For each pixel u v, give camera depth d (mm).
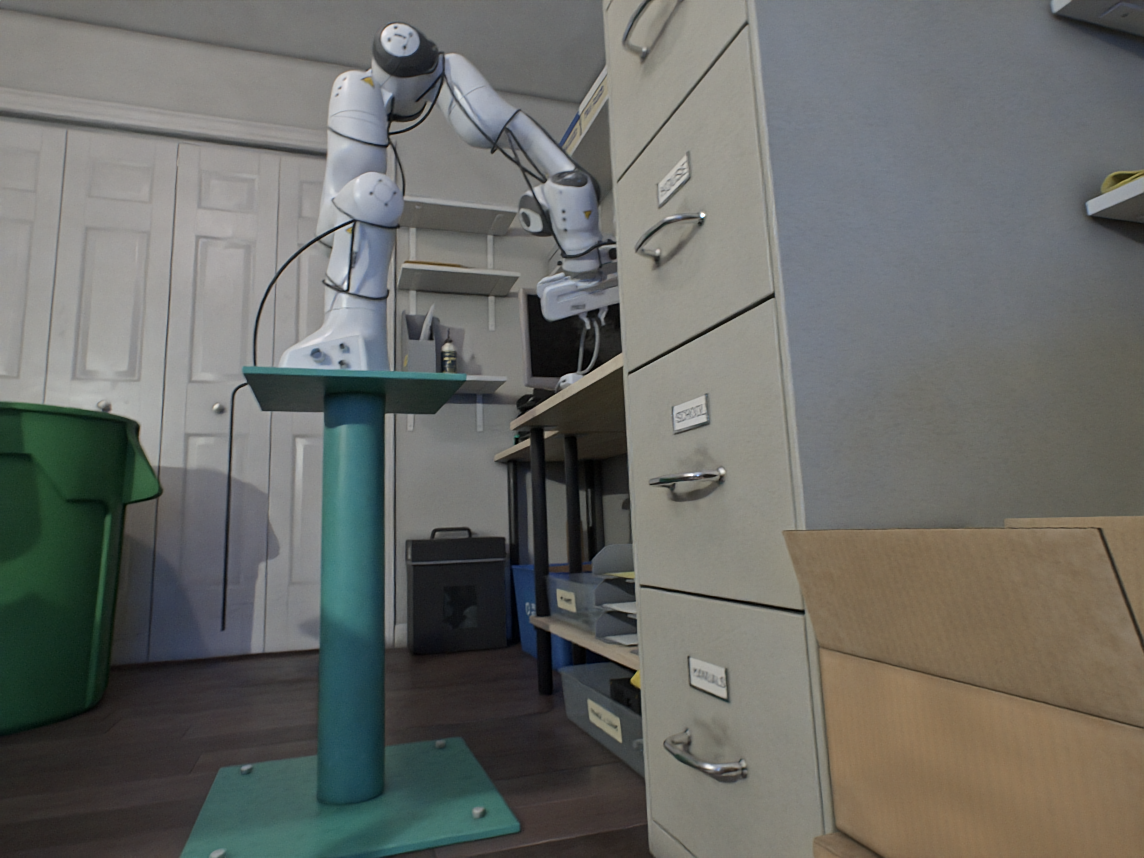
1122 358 781
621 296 1022
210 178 2692
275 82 2802
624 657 1233
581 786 1137
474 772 1185
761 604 709
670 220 797
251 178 2744
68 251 2495
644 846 918
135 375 2498
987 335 724
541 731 1453
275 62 2816
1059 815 380
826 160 698
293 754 1354
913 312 699
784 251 662
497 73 2984
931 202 733
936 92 764
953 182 748
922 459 670
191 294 2596
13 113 2506
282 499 2570
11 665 1583
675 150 864
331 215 1234
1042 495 709
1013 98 801
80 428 1736
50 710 1642
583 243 1286
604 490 2897
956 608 432
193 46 2727
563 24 2705
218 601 2448
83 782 1242
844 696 547
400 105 1355
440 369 2805
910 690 482
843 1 744
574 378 1471
